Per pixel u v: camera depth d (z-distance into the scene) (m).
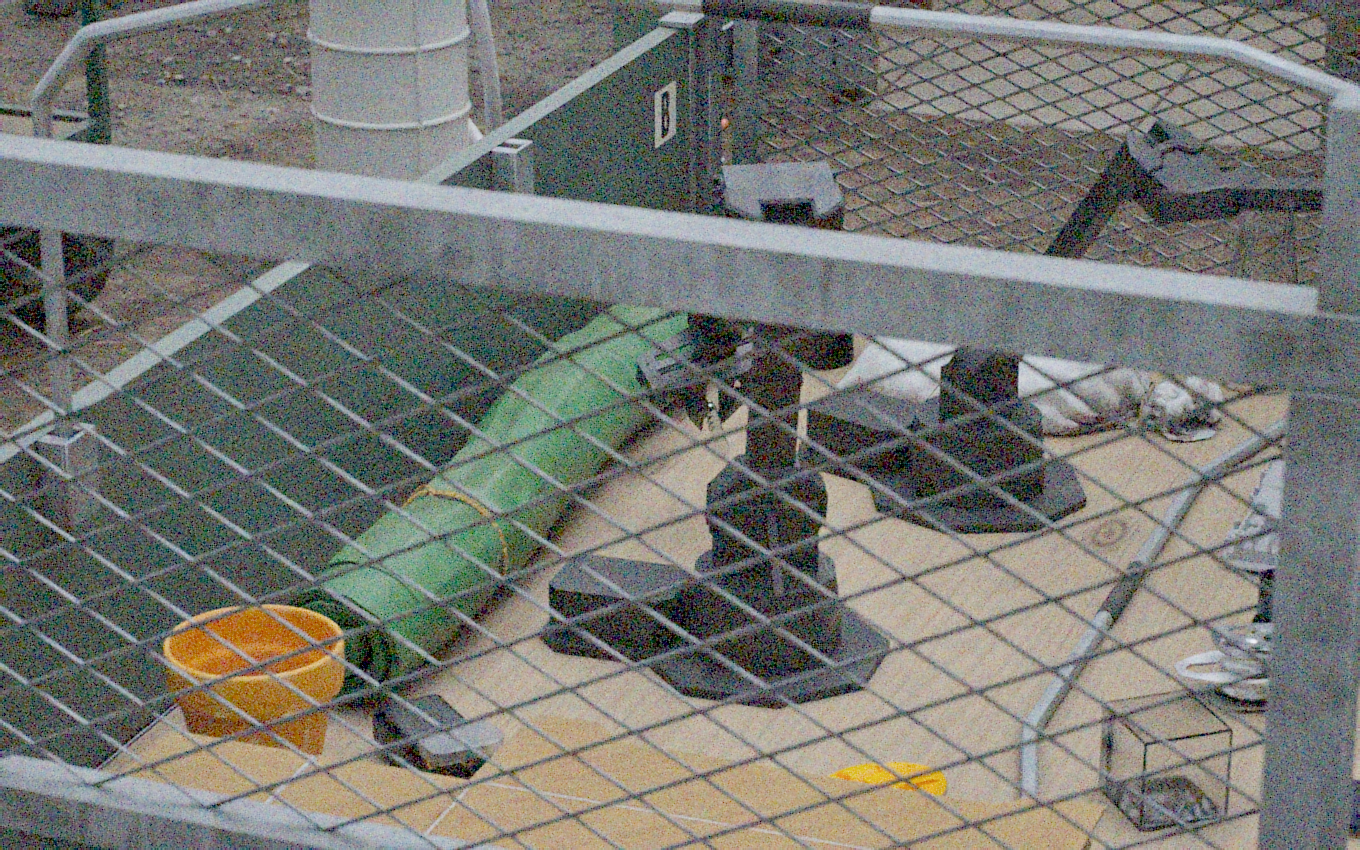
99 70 5.225
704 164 3.866
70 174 1.827
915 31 2.232
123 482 2.726
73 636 2.684
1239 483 3.324
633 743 2.793
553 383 3.259
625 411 3.323
